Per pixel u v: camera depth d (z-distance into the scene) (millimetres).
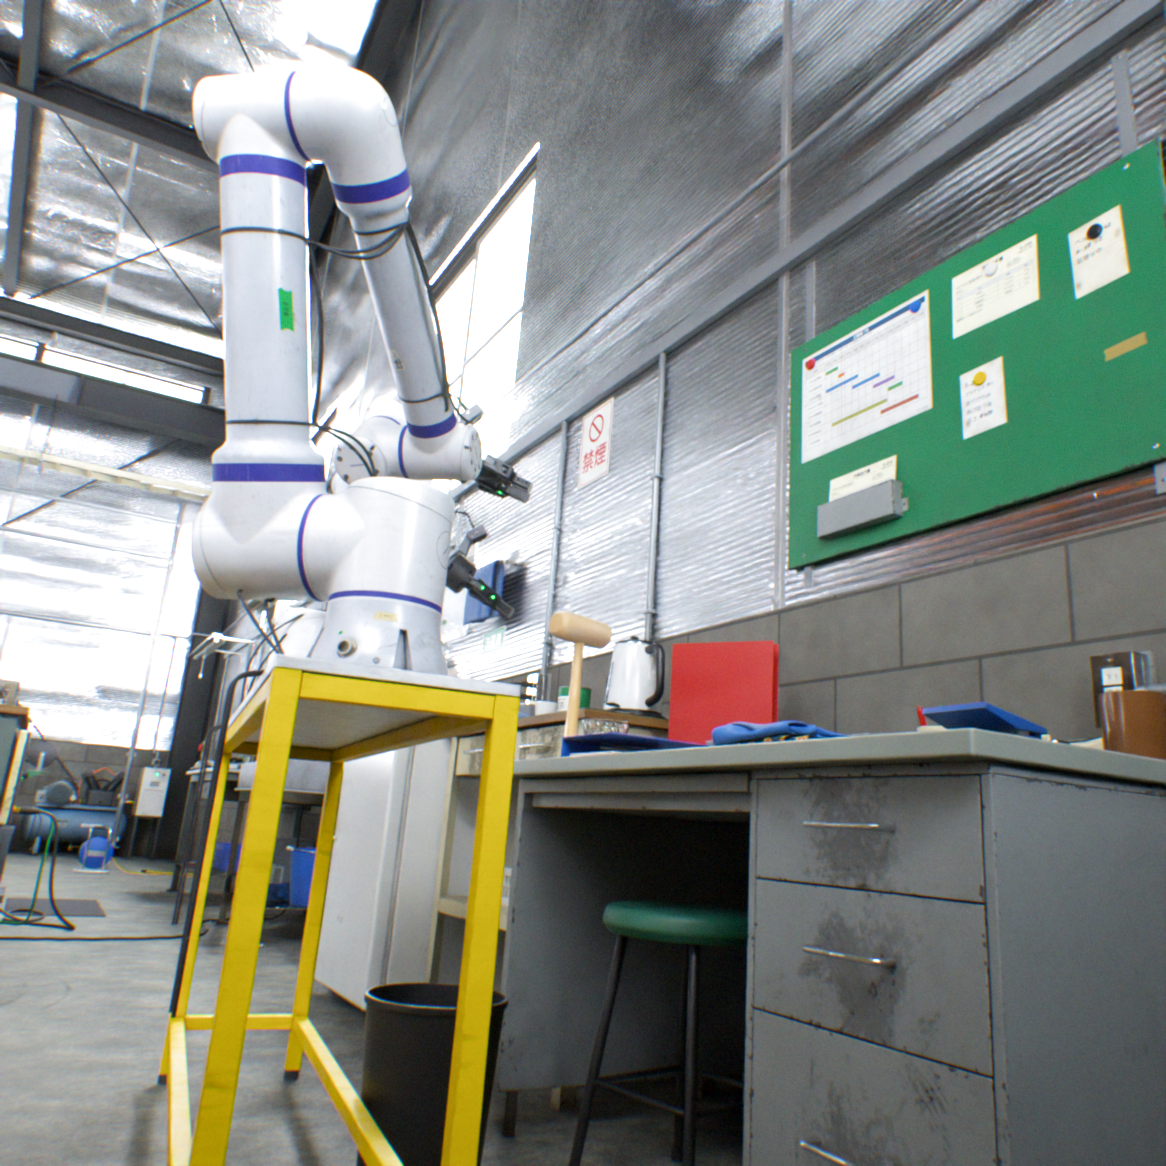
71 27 8833
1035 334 1940
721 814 1634
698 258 3245
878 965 1082
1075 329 1860
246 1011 988
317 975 3212
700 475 2959
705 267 3192
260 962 3804
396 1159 1310
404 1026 1581
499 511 4373
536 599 3827
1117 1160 1008
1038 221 1992
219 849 6112
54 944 3902
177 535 10603
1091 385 1804
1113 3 1961
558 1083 1936
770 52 3108
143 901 5839
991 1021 983
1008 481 1925
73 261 11053
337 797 2340
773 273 2790
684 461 3058
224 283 1328
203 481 11954
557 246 4414
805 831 1262
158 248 10763
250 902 1013
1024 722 1300
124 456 11539
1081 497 1795
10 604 10601
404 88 8410
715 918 1602
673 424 3166
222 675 10727
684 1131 1493
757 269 2866
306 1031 2043
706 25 3547
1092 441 1778
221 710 10280
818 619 2359
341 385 8169
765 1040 1248
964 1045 996
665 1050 2075
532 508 4048
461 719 1313
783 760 1266
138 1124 1793
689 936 1586
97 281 11298
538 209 4741
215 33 8990
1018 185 2083
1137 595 1662
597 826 2106
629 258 3717
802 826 1269
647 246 3602
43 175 10104
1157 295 1724
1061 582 1796
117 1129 1758
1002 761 1044
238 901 1009
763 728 1348
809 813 1262
